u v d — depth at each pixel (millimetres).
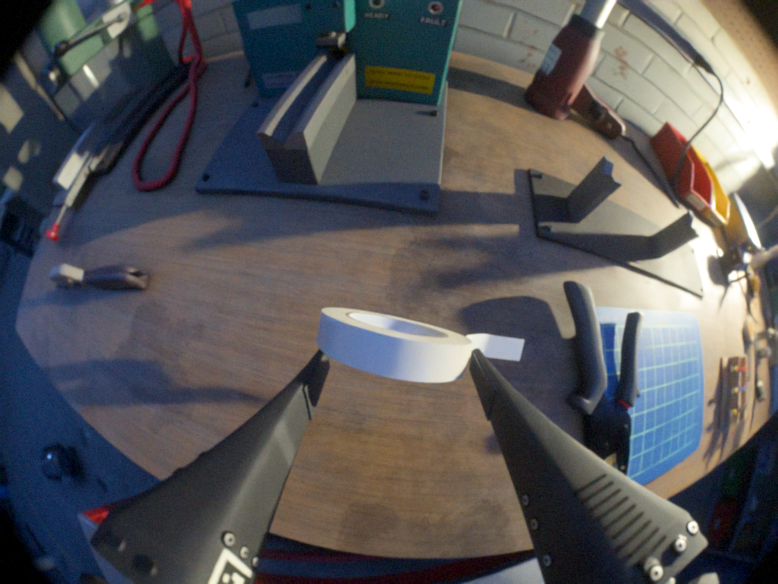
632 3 132
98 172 238
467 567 211
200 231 227
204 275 213
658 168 346
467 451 187
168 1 178
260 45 200
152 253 215
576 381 208
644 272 252
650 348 220
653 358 217
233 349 197
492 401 92
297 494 166
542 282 235
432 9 159
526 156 288
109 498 633
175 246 220
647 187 313
